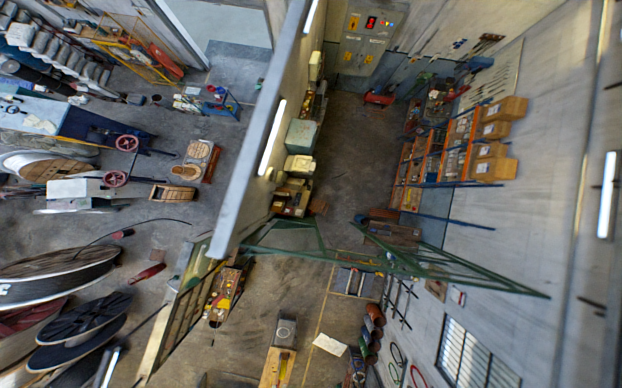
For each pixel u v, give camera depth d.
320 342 3.484
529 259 1.550
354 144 3.888
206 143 3.457
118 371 3.430
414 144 3.359
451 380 1.946
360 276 3.610
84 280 2.877
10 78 4.037
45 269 2.593
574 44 1.667
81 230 3.698
